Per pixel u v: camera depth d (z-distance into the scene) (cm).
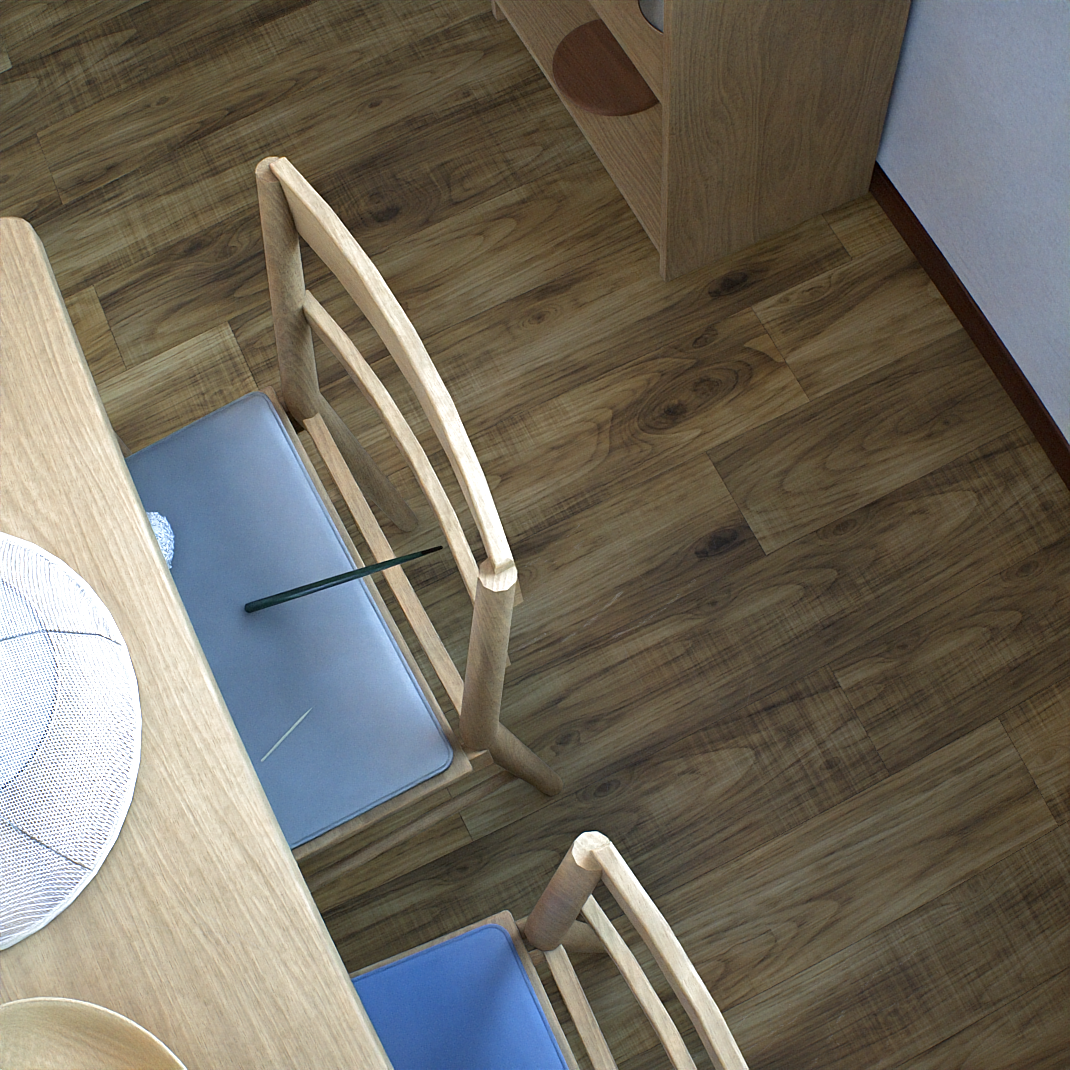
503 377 187.9
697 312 189.2
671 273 189.3
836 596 175.4
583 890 97.5
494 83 203.5
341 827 128.7
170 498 137.4
